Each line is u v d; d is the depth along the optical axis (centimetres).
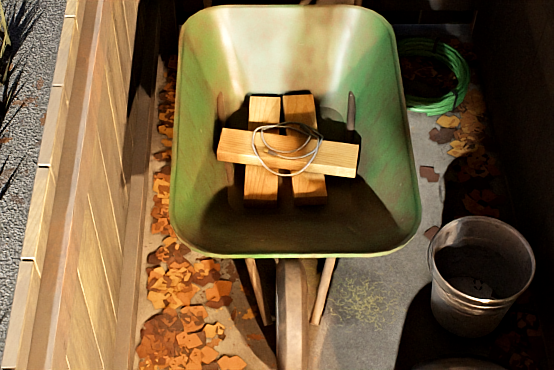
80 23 187.4
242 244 217.2
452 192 295.1
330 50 268.6
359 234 226.8
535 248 267.6
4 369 134.1
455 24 345.8
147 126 279.0
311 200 247.4
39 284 149.2
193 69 256.1
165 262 276.7
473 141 308.3
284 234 227.8
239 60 269.0
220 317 265.0
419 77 327.2
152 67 295.1
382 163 242.0
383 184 238.4
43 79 333.0
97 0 193.8
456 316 253.6
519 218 283.2
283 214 247.2
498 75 305.9
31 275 143.8
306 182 249.2
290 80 271.5
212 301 267.9
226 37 266.3
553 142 251.3
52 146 160.3
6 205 296.8
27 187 301.6
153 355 256.4
